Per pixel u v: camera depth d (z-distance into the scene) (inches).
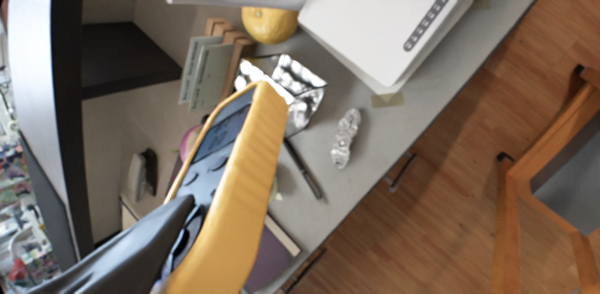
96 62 16.54
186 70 15.04
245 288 24.04
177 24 18.89
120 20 20.58
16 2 12.78
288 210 19.29
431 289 56.27
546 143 30.99
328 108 15.04
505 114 39.75
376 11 10.85
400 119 13.25
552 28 33.32
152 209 30.84
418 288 57.85
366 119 14.13
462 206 47.53
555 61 34.37
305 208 18.39
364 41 11.49
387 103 13.28
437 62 11.63
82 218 19.82
